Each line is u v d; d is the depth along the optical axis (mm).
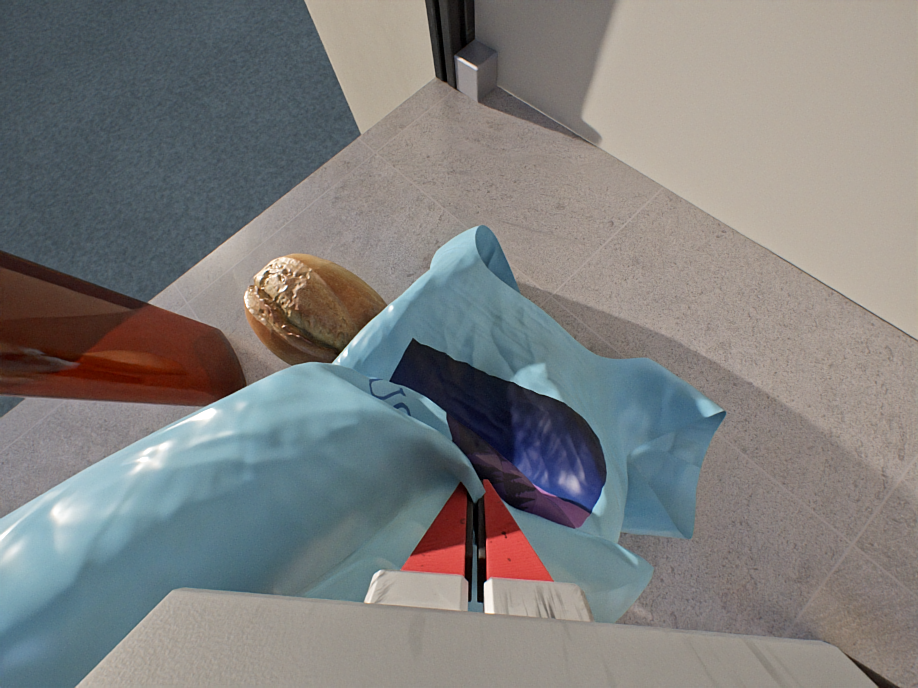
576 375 225
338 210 331
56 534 58
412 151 344
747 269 264
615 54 249
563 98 309
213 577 61
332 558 78
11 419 300
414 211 320
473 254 230
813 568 202
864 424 222
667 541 214
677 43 216
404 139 351
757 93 204
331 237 322
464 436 144
